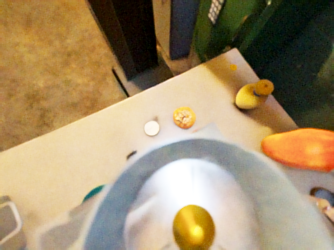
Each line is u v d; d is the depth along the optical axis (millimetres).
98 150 414
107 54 1511
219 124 444
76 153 410
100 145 417
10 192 385
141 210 186
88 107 1365
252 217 199
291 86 1133
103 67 1473
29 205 378
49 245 182
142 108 449
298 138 283
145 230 191
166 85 471
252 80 484
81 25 1582
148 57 1049
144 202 198
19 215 333
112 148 416
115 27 744
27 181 391
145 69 1146
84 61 1482
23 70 1434
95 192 319
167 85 471
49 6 1619
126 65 999
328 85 950
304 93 1081
